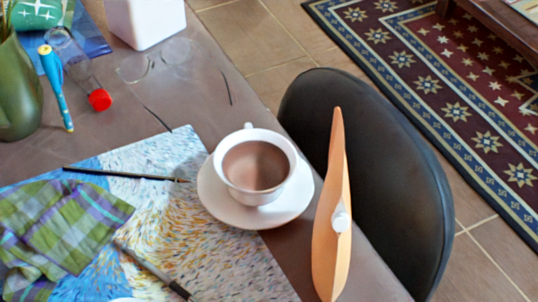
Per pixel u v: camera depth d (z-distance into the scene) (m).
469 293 1.602
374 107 0.836
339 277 0.662
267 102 2.075
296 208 0.778
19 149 0.860
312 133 0.936
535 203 1.797
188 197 0.807
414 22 2.383
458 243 1.706
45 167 0.838
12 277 0.703
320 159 0.938
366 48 2.266
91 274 0.727
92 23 1.055
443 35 2.331
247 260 0.744
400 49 2.270
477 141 1.962
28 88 0.819
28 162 0.844
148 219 0.782
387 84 2.132
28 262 0.721
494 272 1.646
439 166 0.781
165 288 0.716
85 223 0.767
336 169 0.620
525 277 1.637
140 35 0.986
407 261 0.787
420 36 2.325
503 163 1.901
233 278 0.727
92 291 0.712
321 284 0.680
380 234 0.839
